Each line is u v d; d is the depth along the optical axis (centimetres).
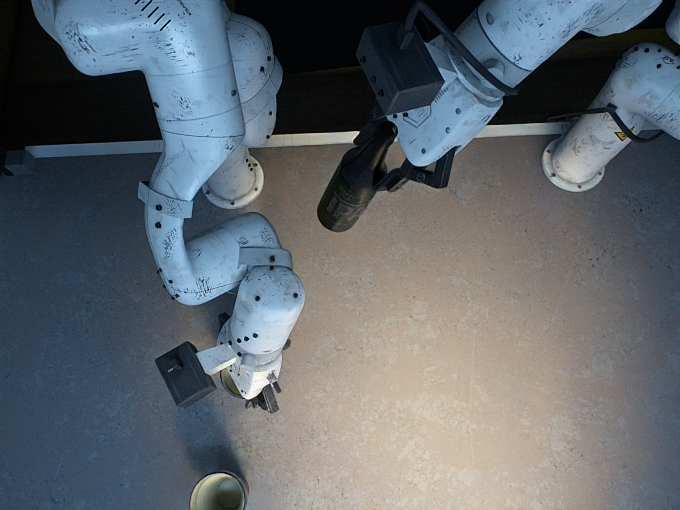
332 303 92.9
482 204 99.8
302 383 88.1
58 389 87.4
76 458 83.8
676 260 96.3
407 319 92.1
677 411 87.2
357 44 212.0
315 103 207.3
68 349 89.7
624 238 97.7
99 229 97.3
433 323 91.9
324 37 214.5
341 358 89.6
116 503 81.6
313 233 97.5
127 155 102.7
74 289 93.3
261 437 85.1
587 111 83.3
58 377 88.1
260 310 52.8
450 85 46.2
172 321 91.5
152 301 92.7
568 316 92.5
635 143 104.8
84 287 93.5
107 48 42.1
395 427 85.9
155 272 94.6
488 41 41.6
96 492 82.1
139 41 42.5
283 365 89.1
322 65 209.9
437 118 47.9
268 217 98.5
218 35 45.0
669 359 90.1
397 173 54.9
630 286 94.5
